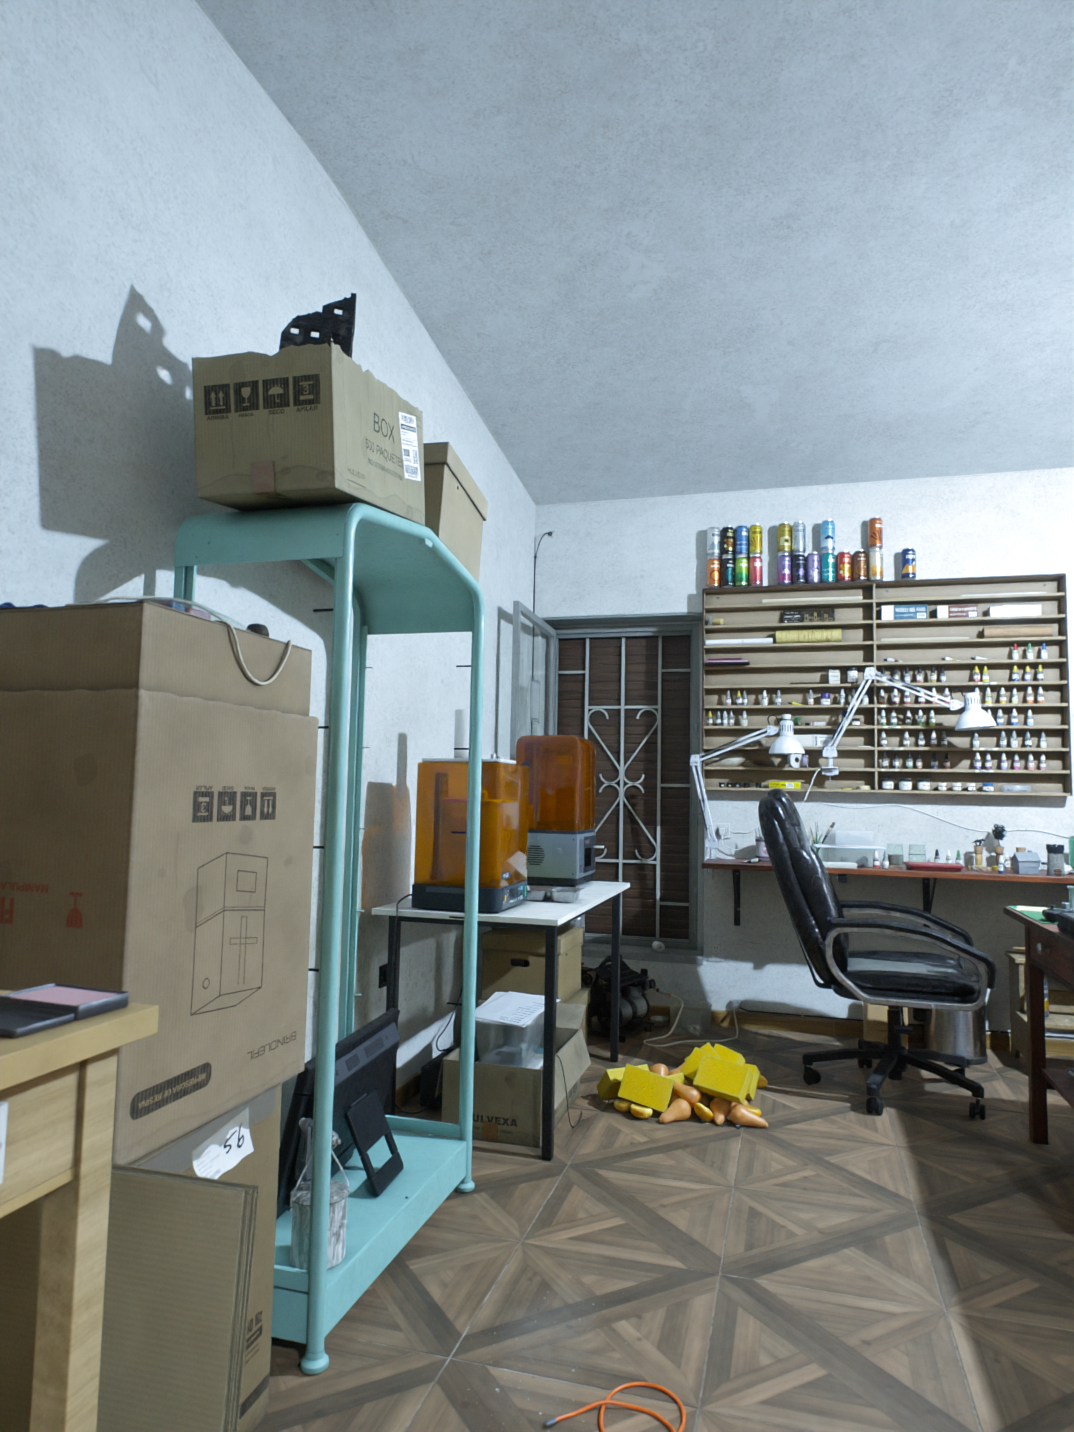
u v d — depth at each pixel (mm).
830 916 3284
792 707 4294
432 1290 1978
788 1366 1738
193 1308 1078
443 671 3547
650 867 4722
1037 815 4040
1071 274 2919
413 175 2664
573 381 3666
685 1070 3203
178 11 2028
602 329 3327
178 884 1339
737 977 4333
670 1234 2252
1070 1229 2321
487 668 4057
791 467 4266
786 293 3081
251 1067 1513
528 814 3663
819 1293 1997
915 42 2171
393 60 2251
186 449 2049
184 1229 1099
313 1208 1719
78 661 1317
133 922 1251
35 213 1643
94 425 1780
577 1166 2655
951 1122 3078
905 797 4197
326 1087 1734
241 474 1808
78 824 1276
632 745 4803
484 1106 2839
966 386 3553
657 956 4431
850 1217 2363
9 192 1588
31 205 1634
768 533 4473
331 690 1815
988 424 3811
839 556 4305
